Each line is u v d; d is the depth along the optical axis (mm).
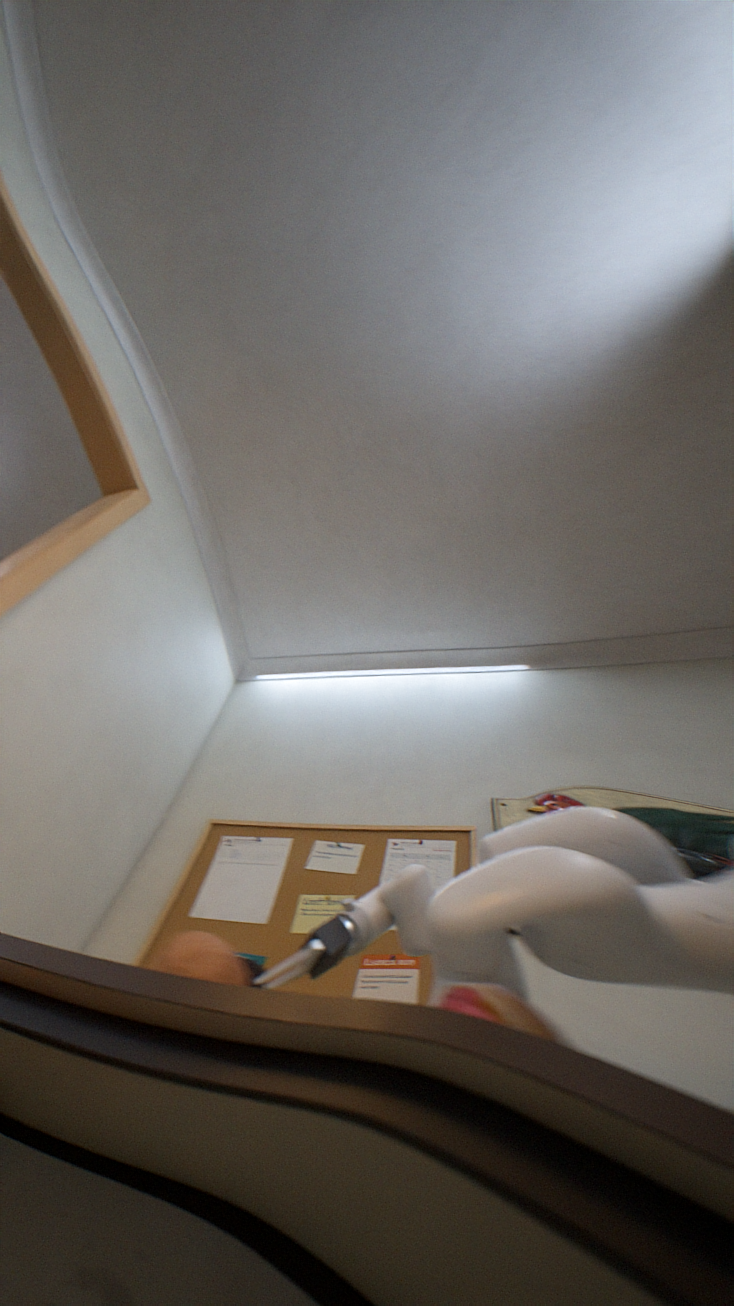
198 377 1707
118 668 1586
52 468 2280
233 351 1565
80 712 1447
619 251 1036
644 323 1059
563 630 1368
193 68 1187
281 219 1228
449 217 1094
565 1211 214
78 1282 699
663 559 1204
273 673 2188
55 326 1485
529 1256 306
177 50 1190
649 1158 212
